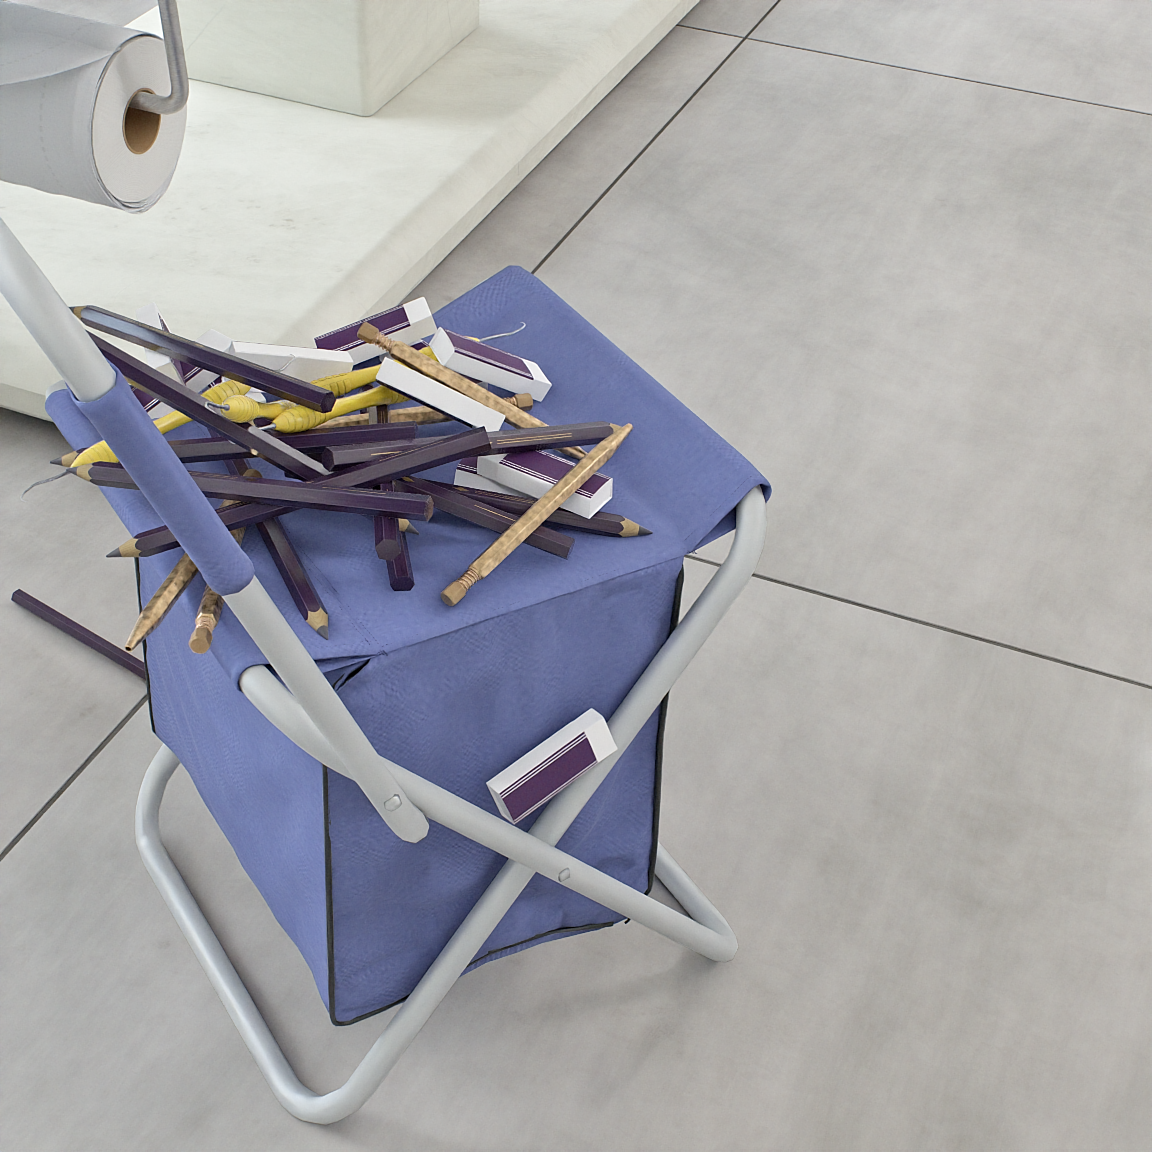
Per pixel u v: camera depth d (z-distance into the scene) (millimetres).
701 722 1239
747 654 1294
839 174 1867
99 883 1119
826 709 1252
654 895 1120
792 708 1252
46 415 1451
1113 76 2064
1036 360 1601
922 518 1421
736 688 1266
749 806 1180
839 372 1580
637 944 1091
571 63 1892
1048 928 1107
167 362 907
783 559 1378
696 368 1580
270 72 1796
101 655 1279
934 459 1483
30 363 1446
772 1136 991
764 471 1465
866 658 1293
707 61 2075
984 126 1959
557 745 880
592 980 1069
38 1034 1033
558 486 864
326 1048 1029
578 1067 1022
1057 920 1112
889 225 1786
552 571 860
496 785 871
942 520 1420
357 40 1734
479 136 1756
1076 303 1678
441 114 1791
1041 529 1414
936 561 1380
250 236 1596
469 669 844
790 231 1772
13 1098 1000
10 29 1238
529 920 988
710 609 887
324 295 1524
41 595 1328
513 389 962
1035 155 1908
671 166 1873
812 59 2085
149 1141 981
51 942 1083
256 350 935
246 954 1079
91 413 596
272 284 1534
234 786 950
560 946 1088
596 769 909
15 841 1145
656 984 1068
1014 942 1098
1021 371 1587
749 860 1144
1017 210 1814
